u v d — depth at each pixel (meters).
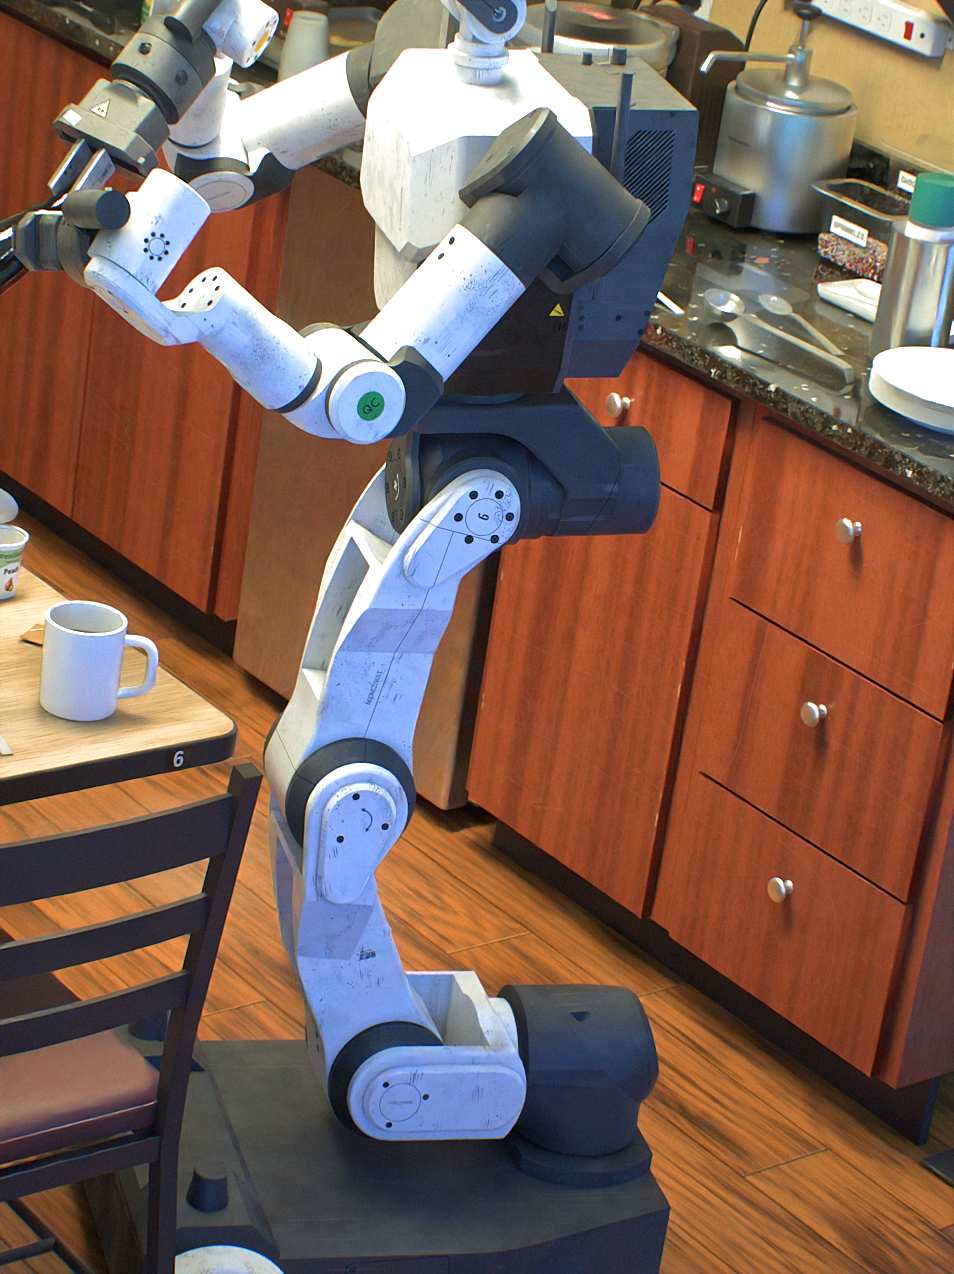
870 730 4.454
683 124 3.592
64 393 5.811
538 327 3.625
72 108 3.627
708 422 4.612
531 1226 3.980
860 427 4.369
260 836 5.140
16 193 5.845
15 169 5.838
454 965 4.873
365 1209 3.961
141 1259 3.808
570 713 4.909
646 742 4.792
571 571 4.867
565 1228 3.987
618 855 4.868
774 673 4.577
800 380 4.501
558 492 3.768
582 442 3.740
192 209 3.259
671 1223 4.356
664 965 4.961
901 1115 4.630
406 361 3.384
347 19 5.768
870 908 4.496
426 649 3.799
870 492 4.399
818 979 4.588
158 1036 4.141
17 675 3.718
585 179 3.411
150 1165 3.558
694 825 4.737
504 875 5.142
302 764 3.813
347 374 3.355
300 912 3.854
